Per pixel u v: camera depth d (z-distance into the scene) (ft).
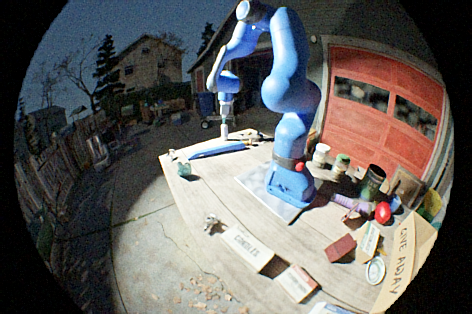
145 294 1.174
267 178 1.539
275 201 1.310
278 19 0.717
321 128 6.737
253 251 0.751
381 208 0.687
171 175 1.788
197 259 2.522
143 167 6.257
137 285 1.322
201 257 2.590
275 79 0.831
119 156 7.326
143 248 2.462
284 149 1.231
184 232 3.262
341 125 5.769
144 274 1.724
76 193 3.276
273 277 0.623
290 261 0.724
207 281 1.970
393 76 1.944
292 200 1.262
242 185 1.584
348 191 1.284
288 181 1.268
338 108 5.616
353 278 0.334
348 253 0.585
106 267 1.289
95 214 2.841
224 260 0.792
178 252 2.631
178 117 12.814
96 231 2.218
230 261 0.784
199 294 1.606
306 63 0.805
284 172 1.298
